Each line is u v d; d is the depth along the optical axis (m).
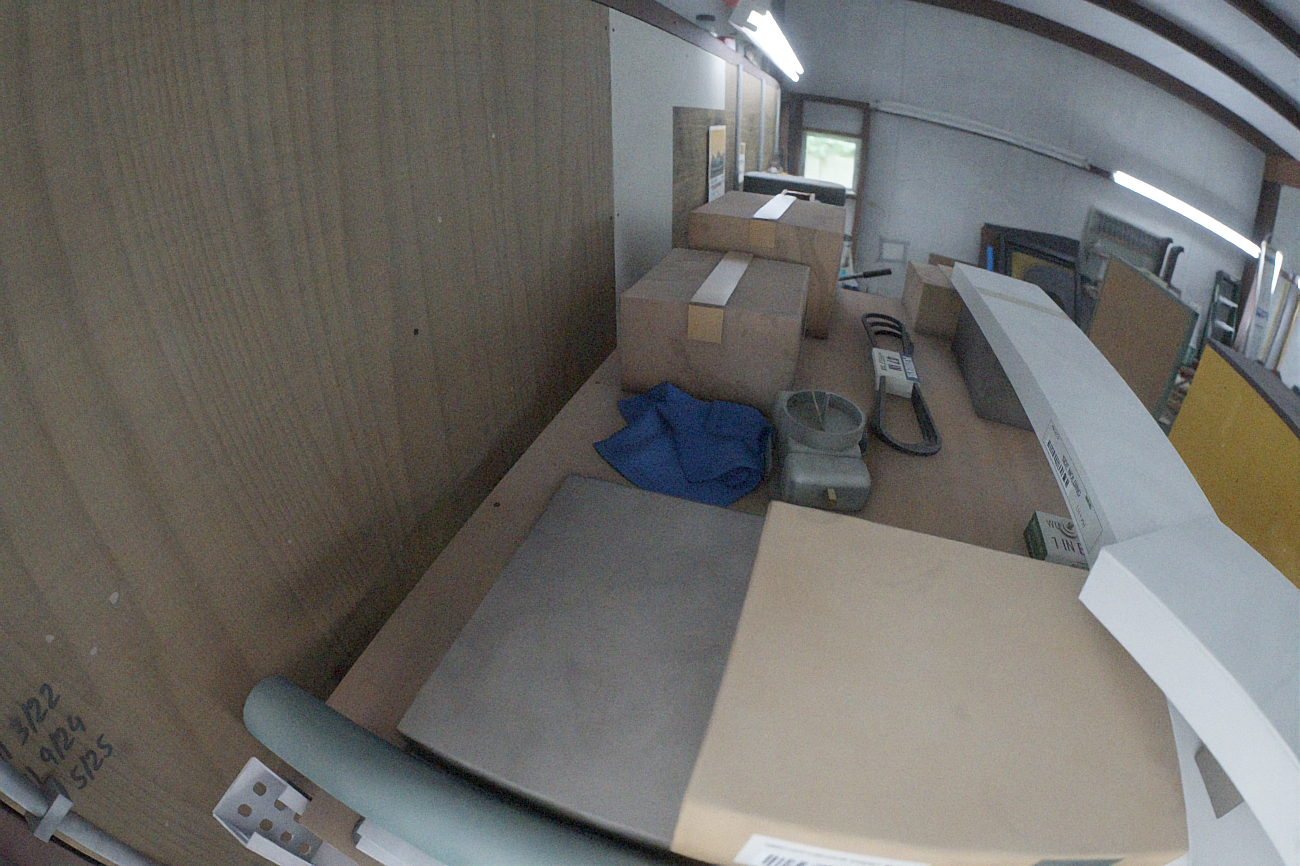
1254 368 0.769
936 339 1.037
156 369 0.295
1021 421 0.749
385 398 0.562
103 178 0.204
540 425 0.948
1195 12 1.037
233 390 0.371
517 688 0.355
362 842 0.300
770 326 0.692
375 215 0.473
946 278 1.029
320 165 0.386
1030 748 0.195
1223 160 2.371
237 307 0.354
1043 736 0.198
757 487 0.657
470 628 0.396
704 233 0.981
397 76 0.426
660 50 1.050
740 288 0.768
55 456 0.224
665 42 1.066
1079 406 0.486
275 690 0.335
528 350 0.848
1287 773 0.074
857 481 0.556
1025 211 4.130
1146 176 3.130
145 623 0.310
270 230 0.362
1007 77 3.379
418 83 0.456
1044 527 0.518
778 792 0.202
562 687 0.356
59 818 0.181
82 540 0.251
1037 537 0.522
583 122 0.818
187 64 0.224
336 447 0.506
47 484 0.219
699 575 0.434
